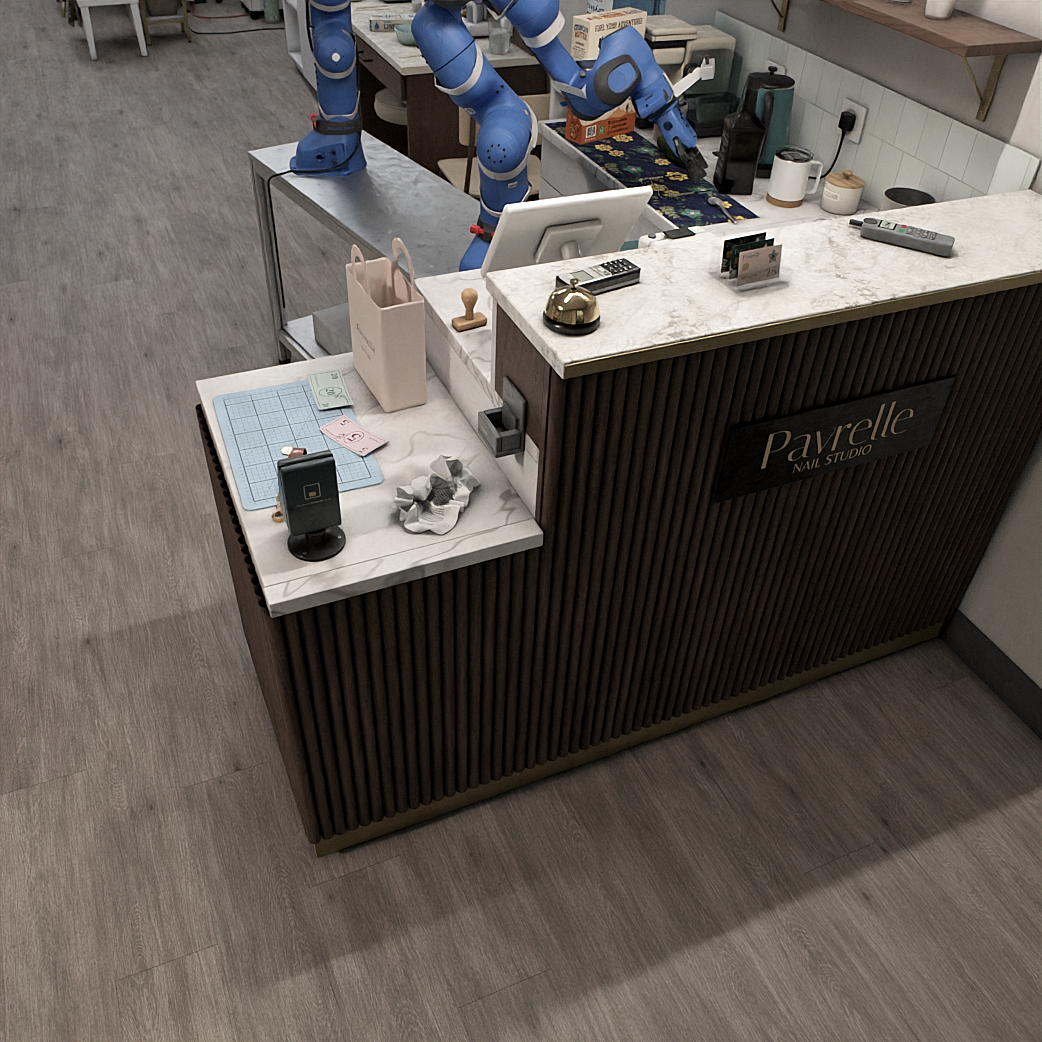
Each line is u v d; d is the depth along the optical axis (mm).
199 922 1831
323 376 1888
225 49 6193
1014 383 1900
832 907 1912
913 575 2201
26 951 1770
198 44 6259
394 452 1725
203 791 2049
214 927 1825
